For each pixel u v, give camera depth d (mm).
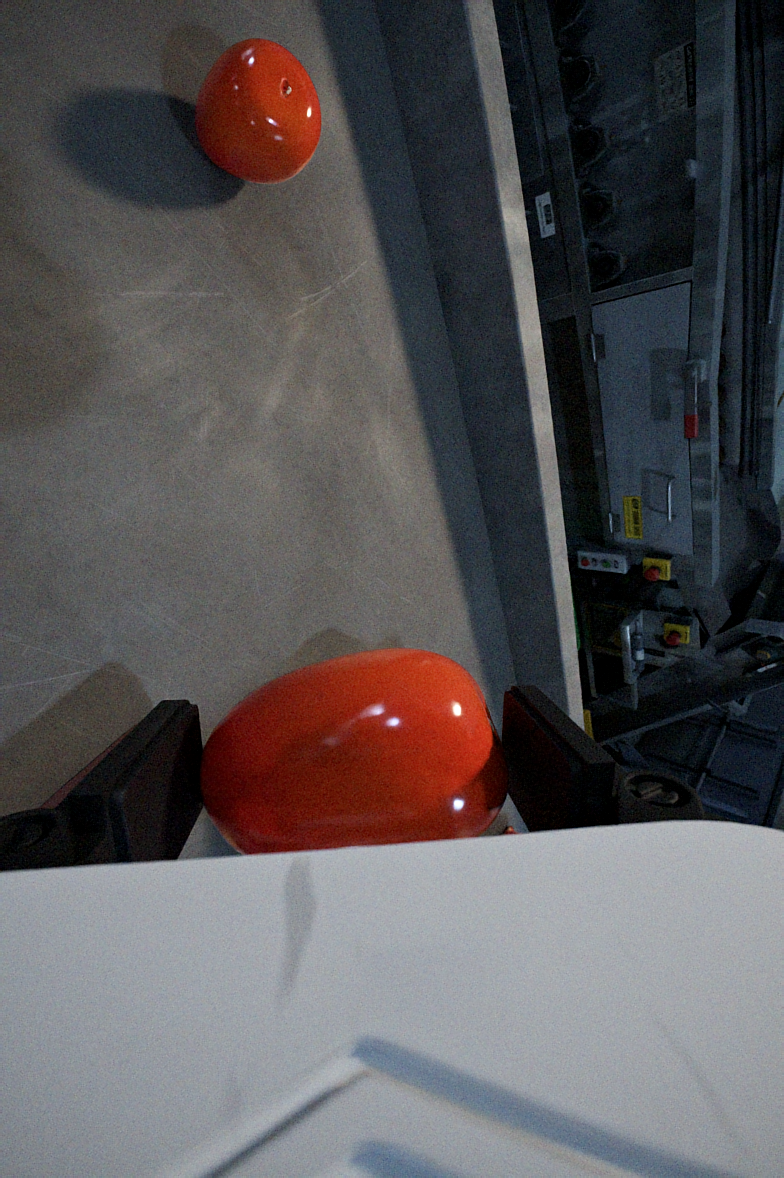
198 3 222
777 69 1111
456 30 273
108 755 79
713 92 718
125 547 253
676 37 734
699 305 914
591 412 1187
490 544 498
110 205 218
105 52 201
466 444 442
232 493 290
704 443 1060
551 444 419
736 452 1727
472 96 289
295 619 340
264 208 270
